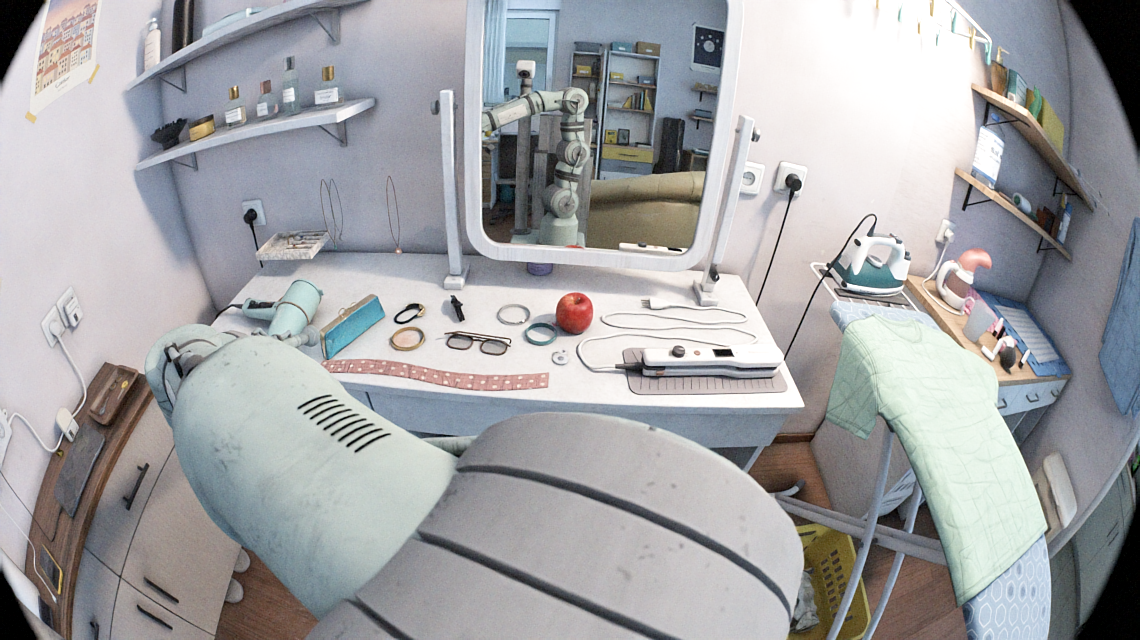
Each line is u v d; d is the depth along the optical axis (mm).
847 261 876
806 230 1004
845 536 1022
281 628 850
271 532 76
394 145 913
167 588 539
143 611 389
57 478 333
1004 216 840
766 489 1397
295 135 877
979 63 545
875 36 635
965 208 864
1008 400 719
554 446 81
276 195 981
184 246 1030
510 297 939
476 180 810
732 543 64
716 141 743
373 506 80
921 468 478
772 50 726
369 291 933
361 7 688
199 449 90
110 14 279
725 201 824
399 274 994
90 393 563
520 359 785
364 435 98
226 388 103
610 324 875
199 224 1022
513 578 59
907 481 1043
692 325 895
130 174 691
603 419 85
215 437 91
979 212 863
